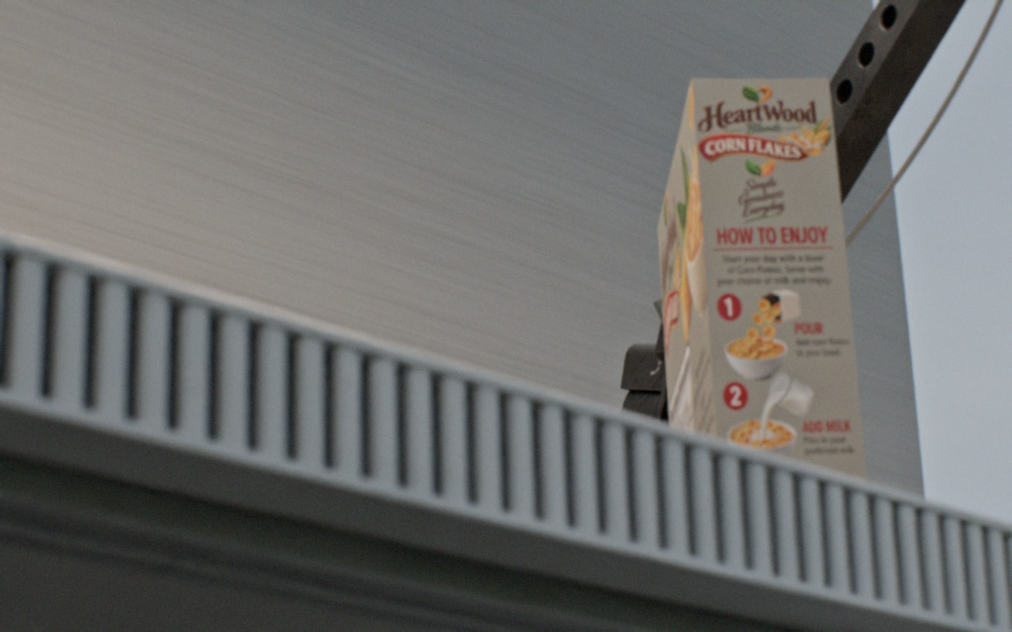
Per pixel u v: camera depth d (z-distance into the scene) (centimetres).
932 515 79.6
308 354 62.8
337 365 63.6
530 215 268.4
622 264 277.2
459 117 264.8
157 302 59.9
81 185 224.3
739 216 117.0
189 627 85.4
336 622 85.2
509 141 269.6
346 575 66.9
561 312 267.2
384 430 63.9
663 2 298.2
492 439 66.5
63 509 60.9
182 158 234.3
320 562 66.2
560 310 267.2
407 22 263.4
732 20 307.6
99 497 61.8
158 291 59.9
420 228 255.2
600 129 281.7
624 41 290.1
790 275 115.9
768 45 311.8
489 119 268.3
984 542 81.7
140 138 231.2
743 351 114.3
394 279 250.2
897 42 137.8
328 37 253.9
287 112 246.4
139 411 58.7
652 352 151.4
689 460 72.3
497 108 269.8
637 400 151.9
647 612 74.6
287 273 239.8
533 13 279.4
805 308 115.3
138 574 78.9
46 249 57.9
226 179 237.6
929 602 78.3
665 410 149.2
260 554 65.0
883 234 317.7
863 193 317.2
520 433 67.4
